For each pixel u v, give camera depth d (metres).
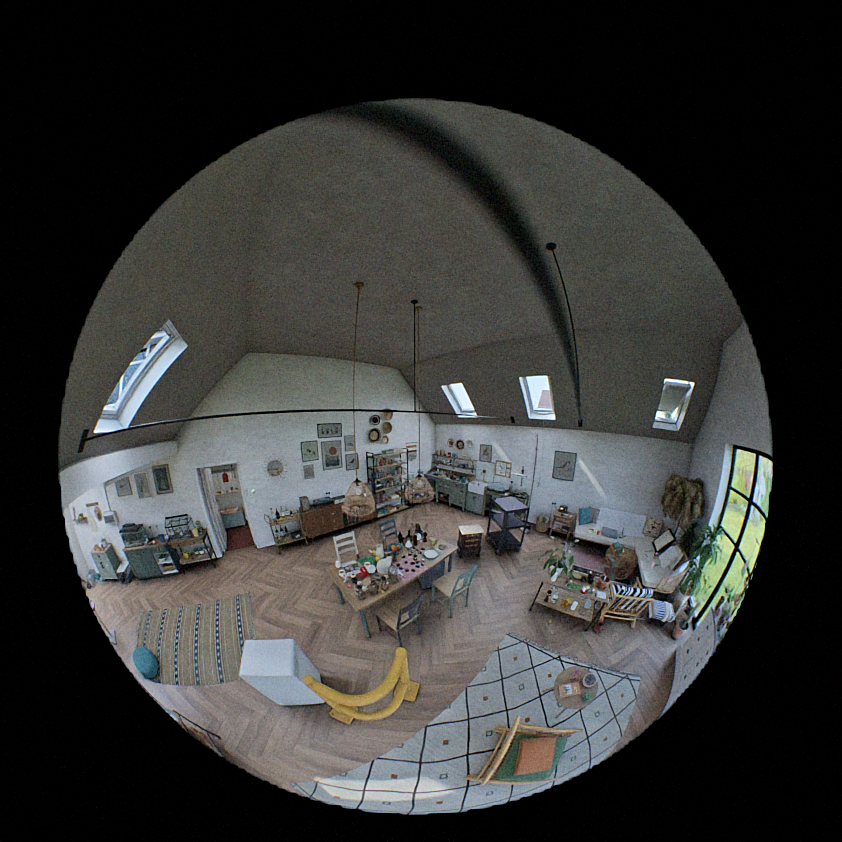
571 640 1.386
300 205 0.514
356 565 2.397
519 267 1.247
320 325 2.512
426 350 4.015
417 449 6.522
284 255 0.969
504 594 2.522
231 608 1.689
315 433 4.191
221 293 0.933
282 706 0.679
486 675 1.274
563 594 2.024
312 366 3.878
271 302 1.611
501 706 0.857
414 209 0.732
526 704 0.794
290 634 1.662
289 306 1.813
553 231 0.680
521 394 3.969
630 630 1.035
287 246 0.877
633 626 1.046
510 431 4.992
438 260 1.328
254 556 3.068
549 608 2.031
